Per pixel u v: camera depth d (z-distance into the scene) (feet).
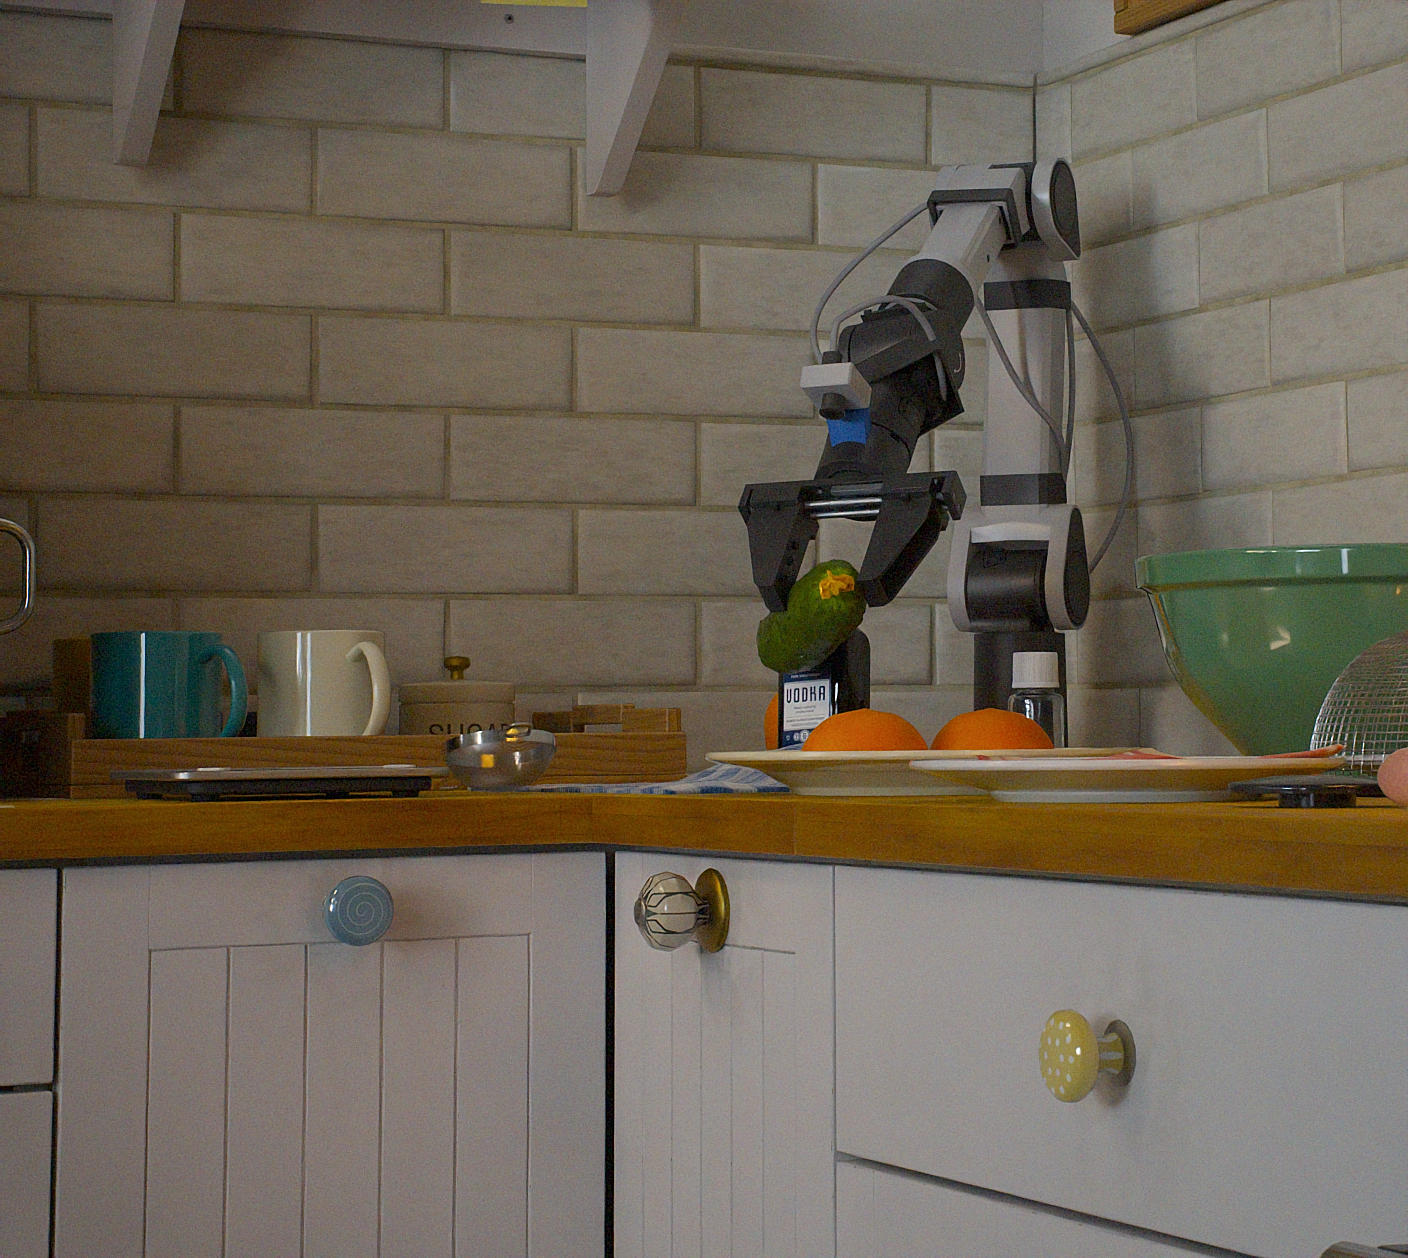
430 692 8.084
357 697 7.522
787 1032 5.956
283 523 8.434
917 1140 5.490
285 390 8.459
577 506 8.774
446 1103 6.549
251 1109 6.394
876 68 9.192
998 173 8.436
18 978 6.231
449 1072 6.555
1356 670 5.880
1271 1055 4.555
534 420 8.729
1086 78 9.156
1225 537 8.458
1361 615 6.477
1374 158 7.915
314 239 8.513
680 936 6.162
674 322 8.910
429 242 8.638
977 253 8.185
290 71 8.516
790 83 9.087
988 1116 5.273
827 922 5.814
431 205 8.645
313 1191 6.433
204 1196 6.349
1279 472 8.241
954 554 8.560
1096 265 9.069
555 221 8.783
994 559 8.535
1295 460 8.177
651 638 8.822
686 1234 6.338
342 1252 6.449
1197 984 4.727
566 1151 6.642
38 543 8.192
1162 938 4.814
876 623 9.093
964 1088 5.347
